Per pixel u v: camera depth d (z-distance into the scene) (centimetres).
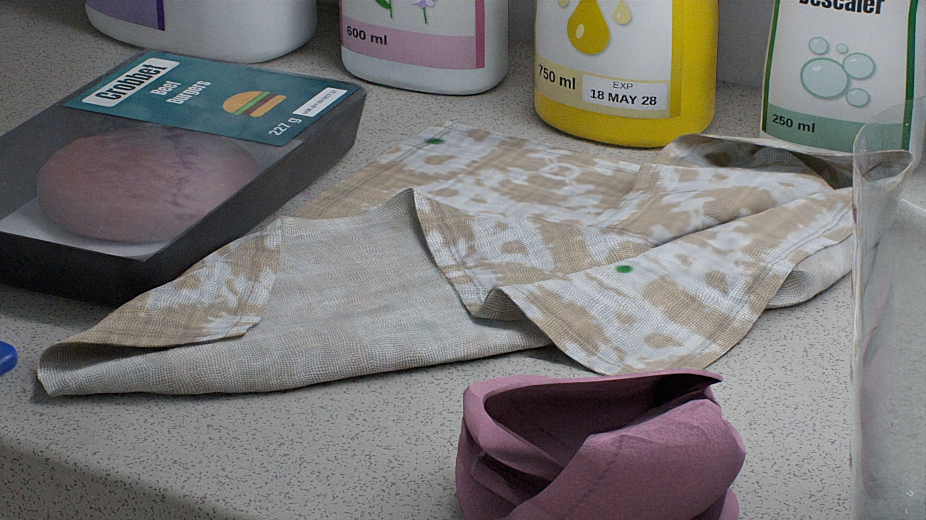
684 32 99.1
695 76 100.5
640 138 101.0
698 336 84.6
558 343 83.3
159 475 76.3
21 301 88.2
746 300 85.6
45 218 87.9
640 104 100.2
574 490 68.7
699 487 69.1
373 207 95.6
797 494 75.0
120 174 94.7
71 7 119.5
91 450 77.8
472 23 105.6
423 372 82.8
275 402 80.8
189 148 97.1
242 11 109.7
